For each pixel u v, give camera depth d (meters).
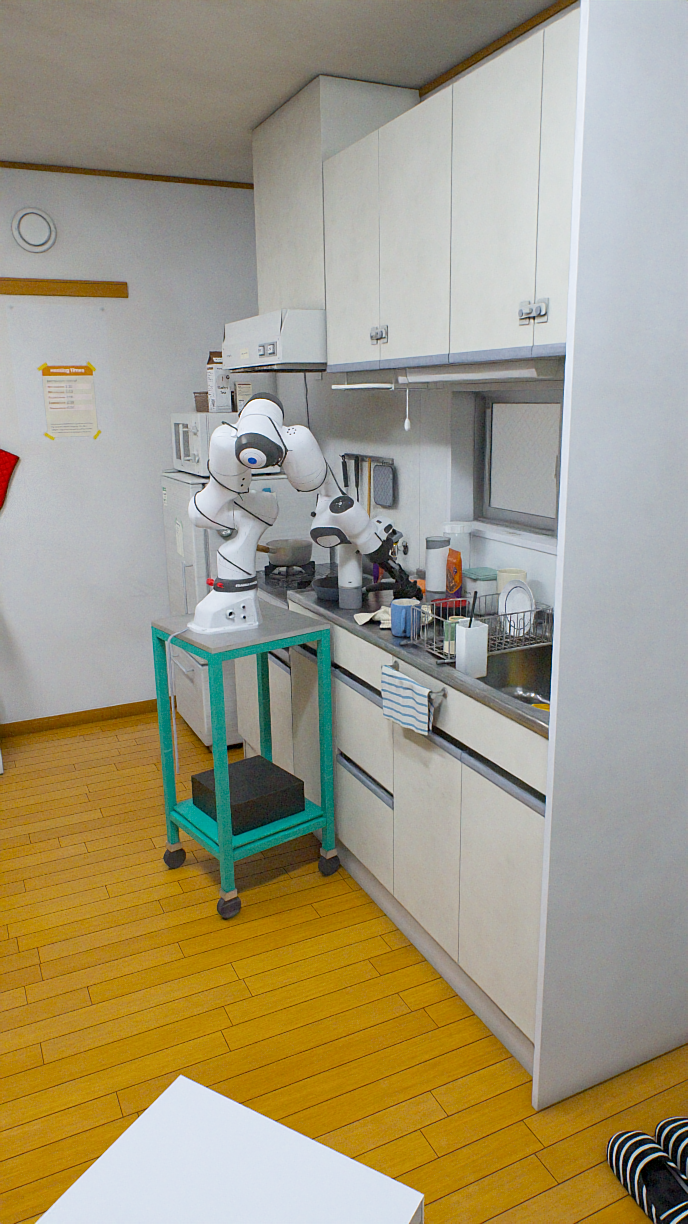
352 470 3.405
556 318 1.705
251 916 2.478
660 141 1.394
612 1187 1.610
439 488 2.831
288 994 2.151
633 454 1.512
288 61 2.407
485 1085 1.856
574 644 1.548
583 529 1.499
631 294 1.435
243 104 2.755
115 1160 1.219
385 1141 1.720
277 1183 1.179
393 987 2.169
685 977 1.907
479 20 2.162
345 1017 2.067
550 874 1.649
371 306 2.388
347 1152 1.697
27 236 3.422
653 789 1.726
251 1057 1.947
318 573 3.304
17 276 3.462
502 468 2.715
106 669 3.973
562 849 1.649
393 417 3.053
